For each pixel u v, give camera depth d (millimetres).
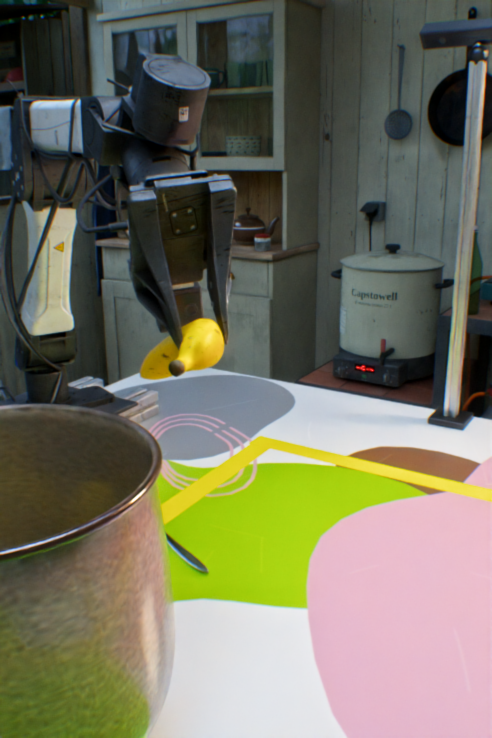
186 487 936
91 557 392
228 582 729
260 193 3016
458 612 676
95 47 3307
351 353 2481
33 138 822
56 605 380
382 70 2618
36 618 375
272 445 1064
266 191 2998
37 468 583
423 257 2415
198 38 2675
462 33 971
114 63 2916
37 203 865
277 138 2603
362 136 2729
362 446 1058
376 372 2393
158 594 454
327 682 589
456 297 1080
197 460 1016
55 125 776
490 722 542
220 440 1085
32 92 3369
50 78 3447
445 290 2713
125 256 3037
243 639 643
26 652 376
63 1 3125
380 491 919
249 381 1357
